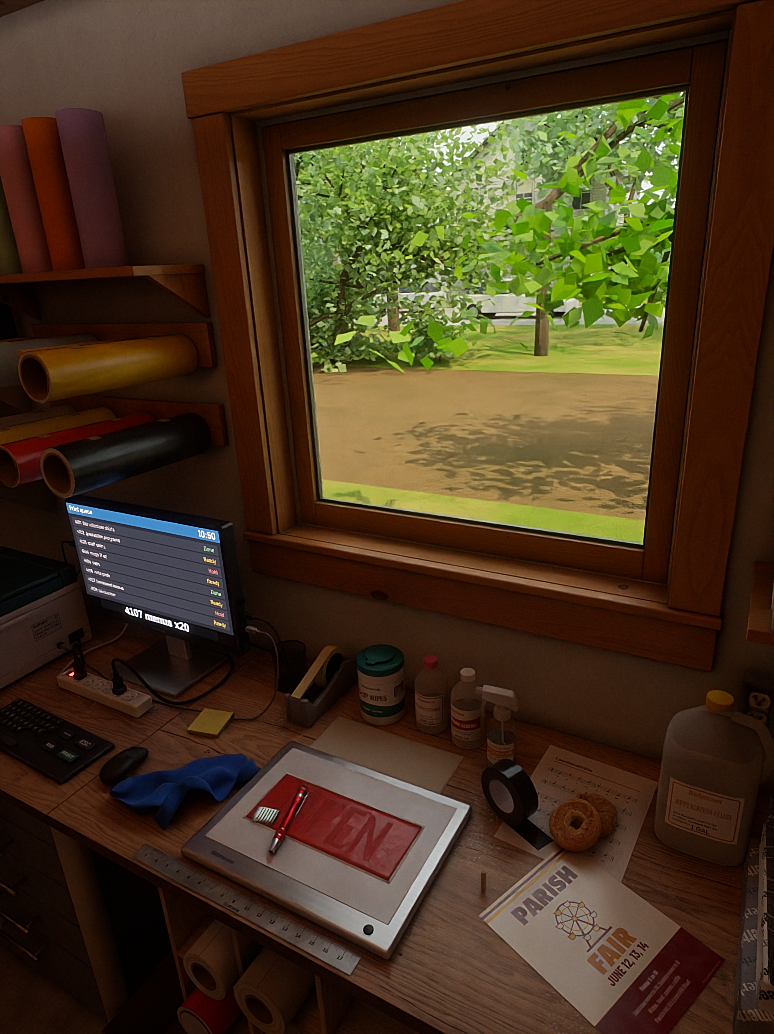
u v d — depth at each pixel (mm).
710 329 1018
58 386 1253
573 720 1400
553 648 1365
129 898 1703
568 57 1052
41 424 1592
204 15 1277
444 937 997
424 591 1456
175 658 1749
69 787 1334
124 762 1342
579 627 1299
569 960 954
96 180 1392
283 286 1487
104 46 1414
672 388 1162
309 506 1666
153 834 1210
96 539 1680
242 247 1404
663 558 1270
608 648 1283
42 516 2134
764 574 1063
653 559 1280
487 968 950
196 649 1787
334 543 1563
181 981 1304
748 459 1070
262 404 1528
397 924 998
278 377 1556
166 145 1421
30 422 1590
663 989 910
